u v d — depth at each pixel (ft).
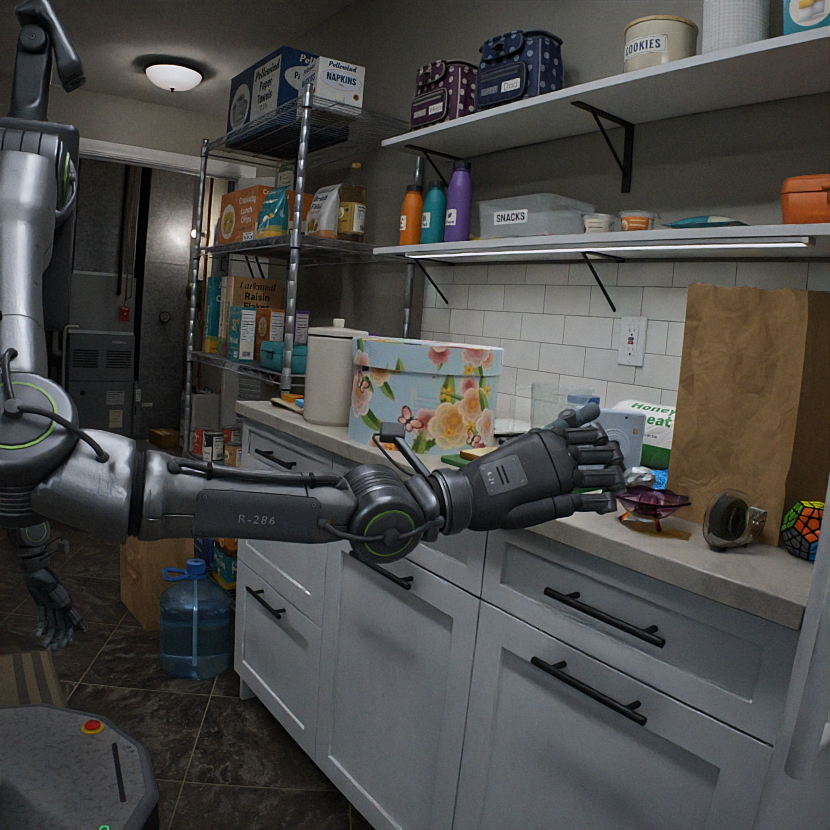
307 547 5.115
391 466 4.035
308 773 5.300
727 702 2.349
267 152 8.704
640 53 4.178
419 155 6.655
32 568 4.471
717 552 2.602
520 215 5.052
